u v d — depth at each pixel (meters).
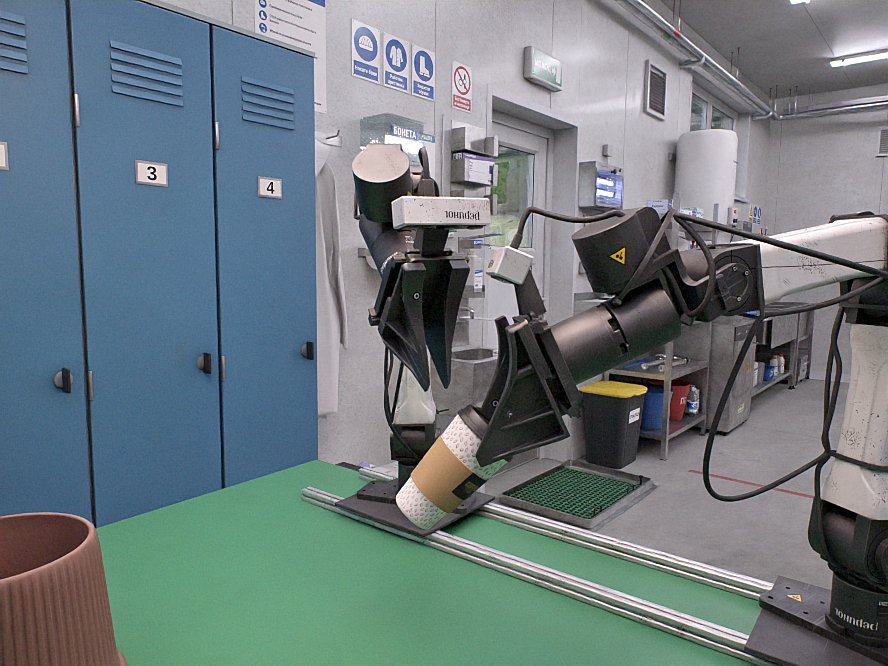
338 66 2.343
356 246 2.481
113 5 1.261
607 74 4.017
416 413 0.995
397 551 0.932
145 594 0.803
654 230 0.527
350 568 0.878
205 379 1.480
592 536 0.944
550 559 0.912
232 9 2.000
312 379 1.727
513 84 3.223
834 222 0.621
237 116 1.491
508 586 0.834
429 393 1.001
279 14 2.127
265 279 1.586
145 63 1.316
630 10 3.959
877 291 0.641
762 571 2.593
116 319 1.313
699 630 0.709
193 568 0.873
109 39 1.260
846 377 6.937
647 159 4.611
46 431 1.228
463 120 2.934
